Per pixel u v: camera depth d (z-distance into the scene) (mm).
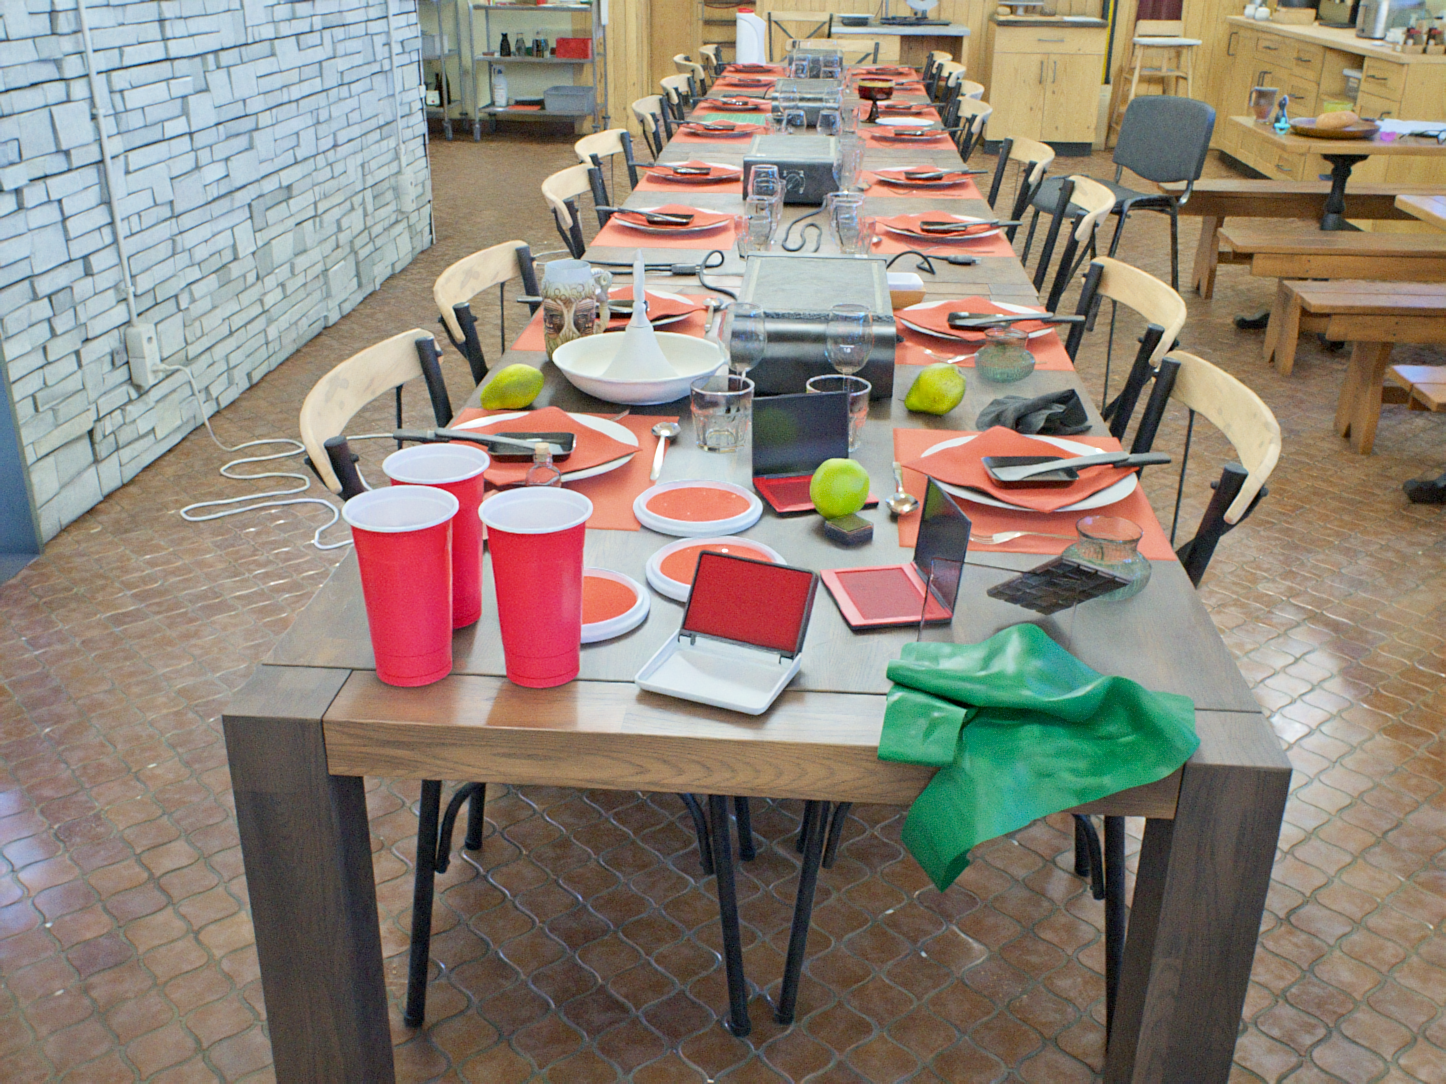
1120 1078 1322
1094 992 1996
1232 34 8972
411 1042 1889
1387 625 3076
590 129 10044
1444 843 2340
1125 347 5106
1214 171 8914
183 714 2654
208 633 2956
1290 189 5629
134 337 3666
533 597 1192
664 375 1991
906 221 3125
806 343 1960
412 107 6102
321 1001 1311
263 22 4492
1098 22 9013
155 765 2496
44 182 3273
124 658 2851
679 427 1852
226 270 4268
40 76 3263
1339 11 8556
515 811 2379
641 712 1201
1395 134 4790
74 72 3377
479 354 2158
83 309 3460
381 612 1202
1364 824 2386
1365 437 4059
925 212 3190
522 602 1196
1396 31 6809
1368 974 2042
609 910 2145
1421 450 4126
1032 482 1655
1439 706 2756
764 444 1682
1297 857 2297
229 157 4284
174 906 2142
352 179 5382
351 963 1296
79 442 3500
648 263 2763
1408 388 3235
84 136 3421
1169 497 3754
